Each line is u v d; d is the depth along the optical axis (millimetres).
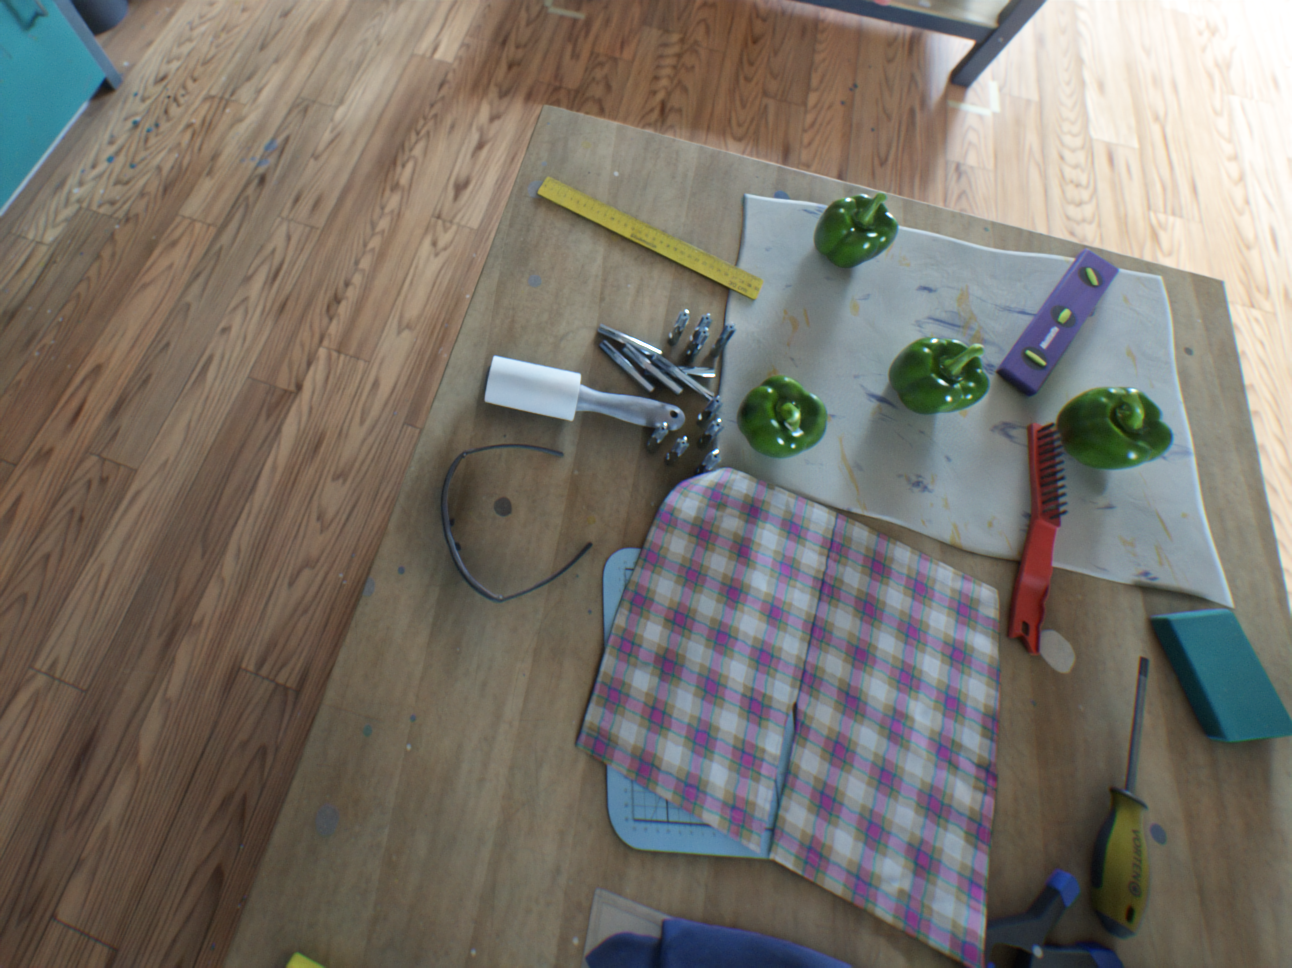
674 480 785
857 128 2090
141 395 1692
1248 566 744
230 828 1296
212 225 1924
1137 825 616
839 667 696
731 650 701
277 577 1500
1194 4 2346
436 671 696
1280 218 1939
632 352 835
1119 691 689
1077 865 625
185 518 1557
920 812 641
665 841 631
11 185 1870
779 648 702
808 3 2110
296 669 1418
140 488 1588
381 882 619
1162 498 776
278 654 1431
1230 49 2247
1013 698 686
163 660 1425
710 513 766
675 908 611
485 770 658
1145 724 676
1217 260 1875
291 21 2302
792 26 2294
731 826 634
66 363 1731
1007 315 882
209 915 1237
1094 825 639
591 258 922
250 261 1870
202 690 1400
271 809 1309
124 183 1991
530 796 648
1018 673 696
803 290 899
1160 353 858
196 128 2086
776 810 642
